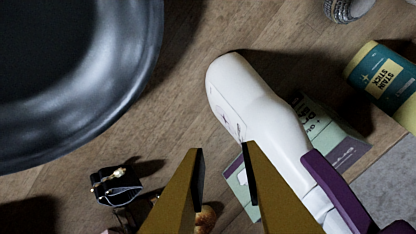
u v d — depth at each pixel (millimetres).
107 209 375
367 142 412
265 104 247
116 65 222
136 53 211
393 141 454
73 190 321
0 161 212
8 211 296
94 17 205
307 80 399
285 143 236
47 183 296
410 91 364
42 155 221
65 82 226
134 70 216
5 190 277
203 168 119
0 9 177
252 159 105
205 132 367
